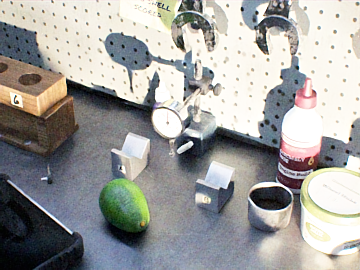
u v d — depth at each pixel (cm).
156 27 120.6
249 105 119.7
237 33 113.1
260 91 117.0
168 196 114.5
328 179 105.5
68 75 138.1
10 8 136.2
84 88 145.4
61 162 121.5
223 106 122.7
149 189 115.8
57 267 99.0
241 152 124.0
